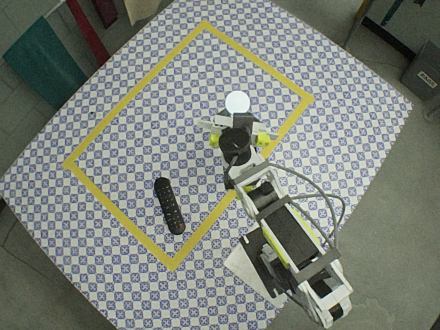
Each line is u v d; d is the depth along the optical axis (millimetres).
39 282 1596
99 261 896
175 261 899
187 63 1092
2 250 1642
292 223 551
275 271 674
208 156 993
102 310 852
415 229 1683
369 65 2009
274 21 1148
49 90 1368
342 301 492
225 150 573
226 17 1153
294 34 1130
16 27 1077
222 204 948
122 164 985
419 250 1644
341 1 2179
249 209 581
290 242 530
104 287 873
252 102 1047
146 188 963
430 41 1695
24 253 1644
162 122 1026
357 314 1549
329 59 1099
